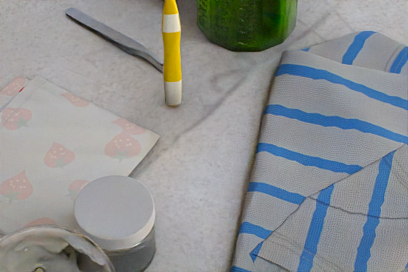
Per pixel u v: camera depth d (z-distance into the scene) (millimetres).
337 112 832
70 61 893
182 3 941
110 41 906
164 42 804
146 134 830
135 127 837
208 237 772
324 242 759
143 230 715
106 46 905
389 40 894
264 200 781
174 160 821
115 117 845
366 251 746
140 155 817
